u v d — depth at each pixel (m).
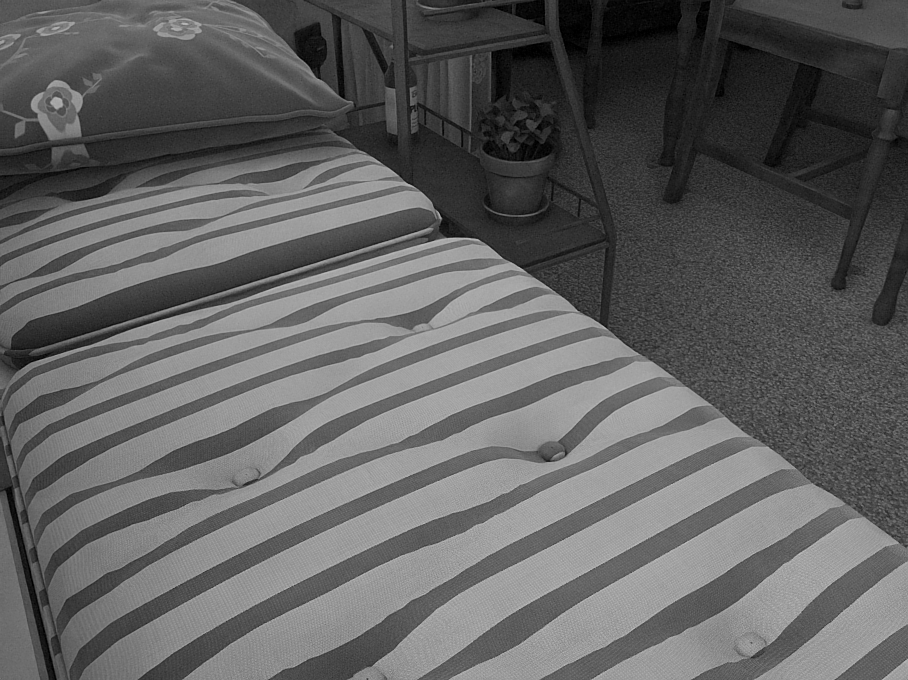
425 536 0.360
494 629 0.324
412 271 0.566
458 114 1.474
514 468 0.404
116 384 0.460
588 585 0.340
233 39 0.713
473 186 1.173
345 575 0.341
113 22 0.712
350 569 0.343
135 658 0.318
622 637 0.326
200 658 0.316
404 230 0.669
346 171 0.713
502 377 0.457
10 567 0.411
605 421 0.438
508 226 1.069
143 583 0.345
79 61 0.649
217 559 0.351
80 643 0.332
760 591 0.353
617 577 0.343
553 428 0.444
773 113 2.239
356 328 0.501
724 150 1.597
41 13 0.793
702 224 1.682
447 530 0.365
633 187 1.833
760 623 0.346
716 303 1.431
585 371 0.471
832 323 1.378
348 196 0.670
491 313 0.515
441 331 0.496
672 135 1.883
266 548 0.354
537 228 1.064
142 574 0.350
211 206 0.647
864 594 0.344
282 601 0.331
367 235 0.651
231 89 0.669
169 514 0.382
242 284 0.605
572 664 0.310
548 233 0.988
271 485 0.389
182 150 0.690
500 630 0.324
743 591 0.351
